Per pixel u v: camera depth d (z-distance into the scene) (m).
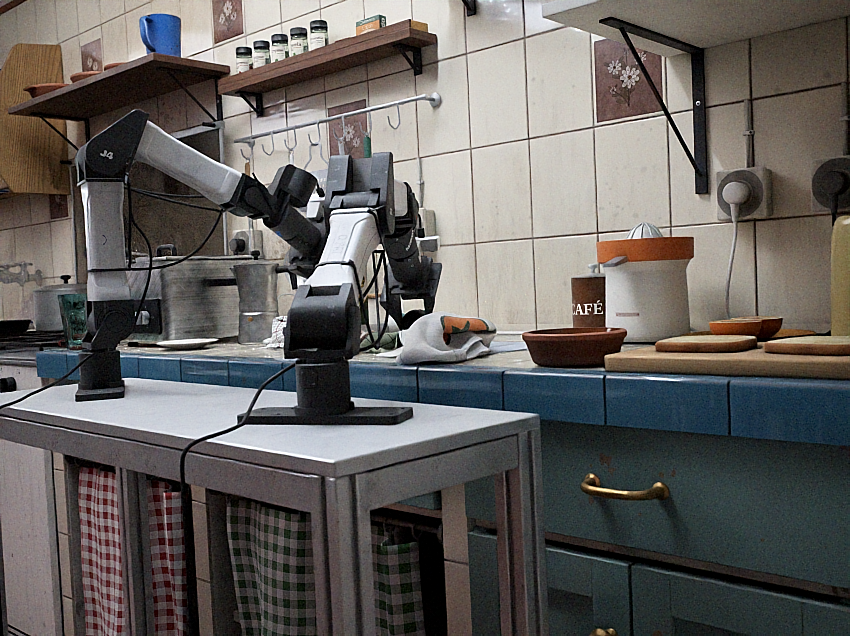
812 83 1.442
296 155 2.314
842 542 0.893
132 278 2.020
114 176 1.419
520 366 1.197
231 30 2.463
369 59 2.077
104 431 1.112
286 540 1.535
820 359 0.925
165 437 1.007
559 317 1.799
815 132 1.444
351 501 0.820
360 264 1.156
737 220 1.473
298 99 2.295
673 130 1.501
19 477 2.184
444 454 0.902
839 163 1.382
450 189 1.970
